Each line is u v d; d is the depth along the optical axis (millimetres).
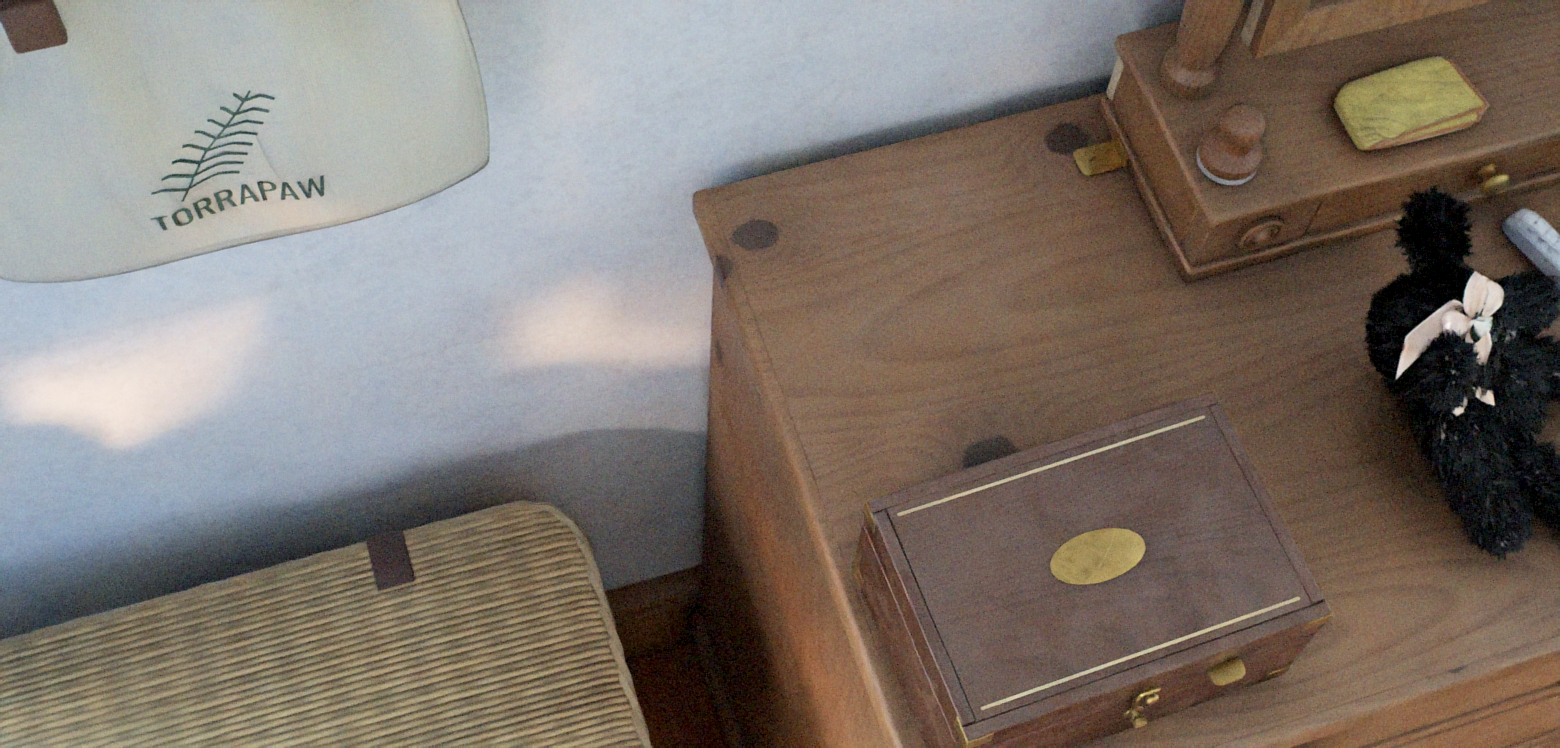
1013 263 1346
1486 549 1230
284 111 1044
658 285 1503
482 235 1366
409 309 1418
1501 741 1546
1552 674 1375
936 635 1096
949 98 1409
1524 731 1541
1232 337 1327
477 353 1503
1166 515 1142
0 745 1424
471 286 1418
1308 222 1336
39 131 1013
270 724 1442
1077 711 1098
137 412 1418
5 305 1257
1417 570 1249
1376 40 1352
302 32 1009
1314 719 1196
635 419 1686
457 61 1077
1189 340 1324
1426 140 1312
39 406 1370
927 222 1358
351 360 1452
